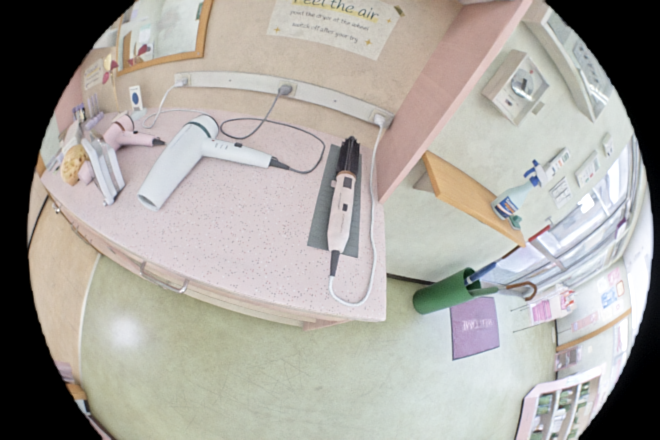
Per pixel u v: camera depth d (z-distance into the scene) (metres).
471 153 0.468
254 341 0.850
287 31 0.236
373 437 0.706
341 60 0.302
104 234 0.153
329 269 0.283
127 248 0.173
